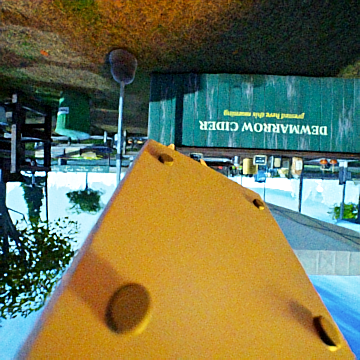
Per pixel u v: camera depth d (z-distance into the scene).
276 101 1.434
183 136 1.515
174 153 0.066
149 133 1.538
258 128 1.458
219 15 0.916
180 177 0.053
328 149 1.414
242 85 1.451
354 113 1.380
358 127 1.382
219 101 1.475
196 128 1.502
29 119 2.849
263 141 1.460
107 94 1.960
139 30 1.039
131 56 1.241
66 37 1.084
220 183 0.066
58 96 1.975
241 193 0.070
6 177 2.041
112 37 1.096
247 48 1.166
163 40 1.127
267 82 1.432
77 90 1.845
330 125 1.403
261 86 1.438
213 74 1.467
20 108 1.848
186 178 0.055
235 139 1.479
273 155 1.509
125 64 1.219
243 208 0.059
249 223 0.053
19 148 1.870
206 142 1.501
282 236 0.058
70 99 1.818
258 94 1.444
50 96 1.961
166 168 0.053
